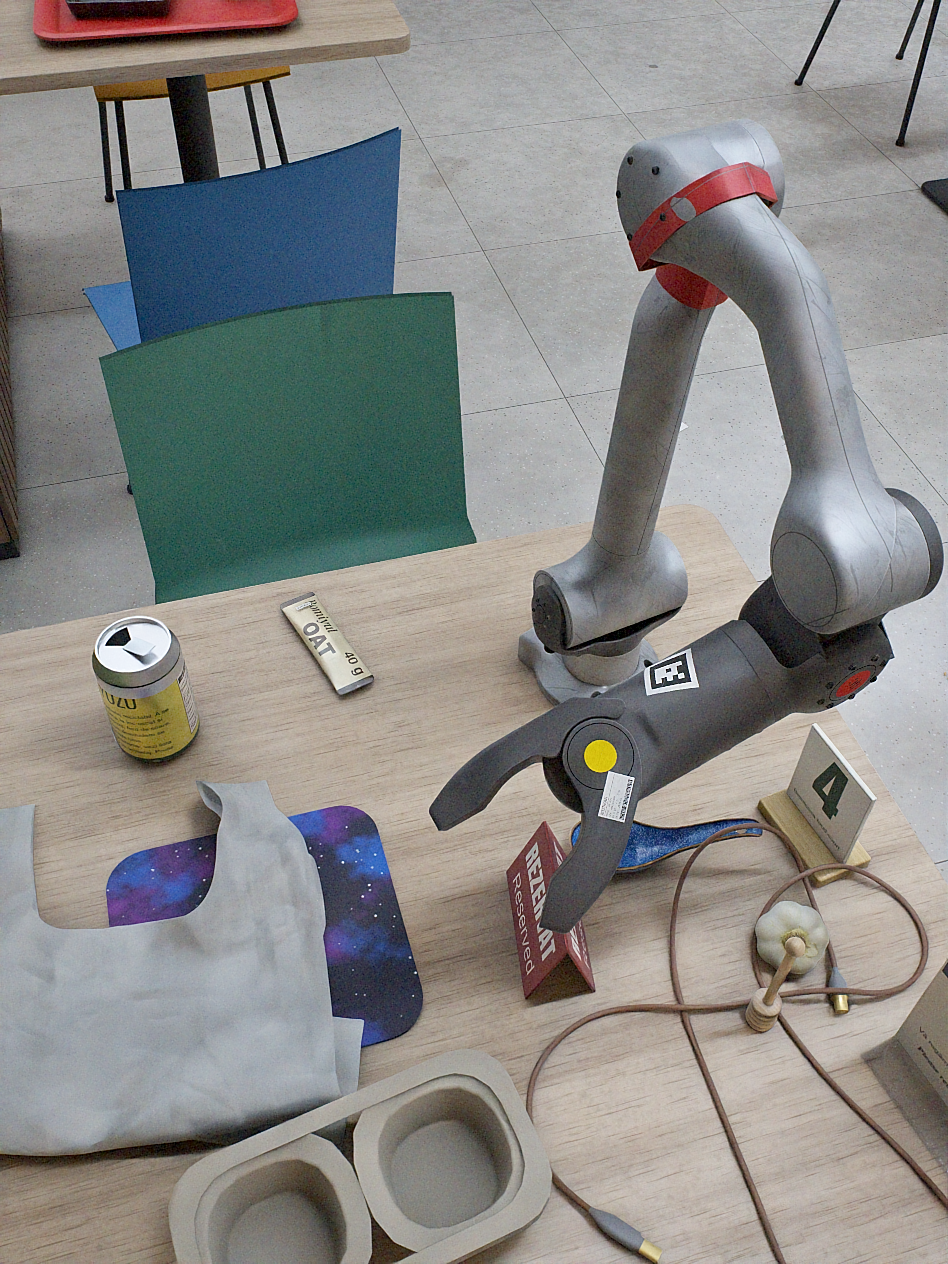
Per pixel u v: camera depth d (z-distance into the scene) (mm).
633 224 668
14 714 980
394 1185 735
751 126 651
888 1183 743
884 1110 773
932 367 2576
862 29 3800
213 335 1258
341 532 1463
